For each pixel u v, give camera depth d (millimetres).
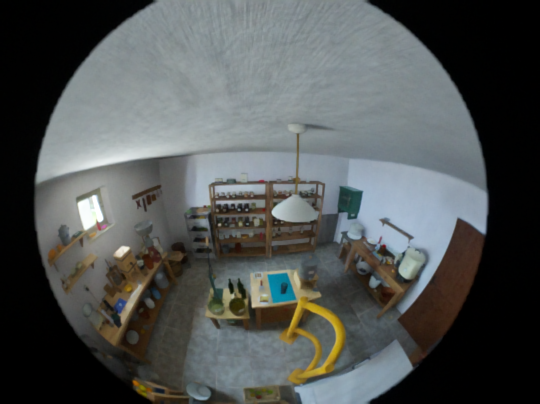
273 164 2914
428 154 392
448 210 610
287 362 936
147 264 1454
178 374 514
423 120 146
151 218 2354
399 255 1384
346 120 406
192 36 67
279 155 2869
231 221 3197
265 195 2992
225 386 532
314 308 949
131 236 1673
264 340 1310
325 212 3385
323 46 92
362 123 389
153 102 218
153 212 2442
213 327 1460
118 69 52
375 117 293
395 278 1183
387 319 1076
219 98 292
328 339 1178
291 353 1071
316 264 1348
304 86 227
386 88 130
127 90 119
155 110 267
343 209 2986
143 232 1468
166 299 1764
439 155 286
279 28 71
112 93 96
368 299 1659
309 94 263
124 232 1507
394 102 161
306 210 643
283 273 1735
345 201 2922
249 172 2915
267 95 290
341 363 712
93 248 789
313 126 581
